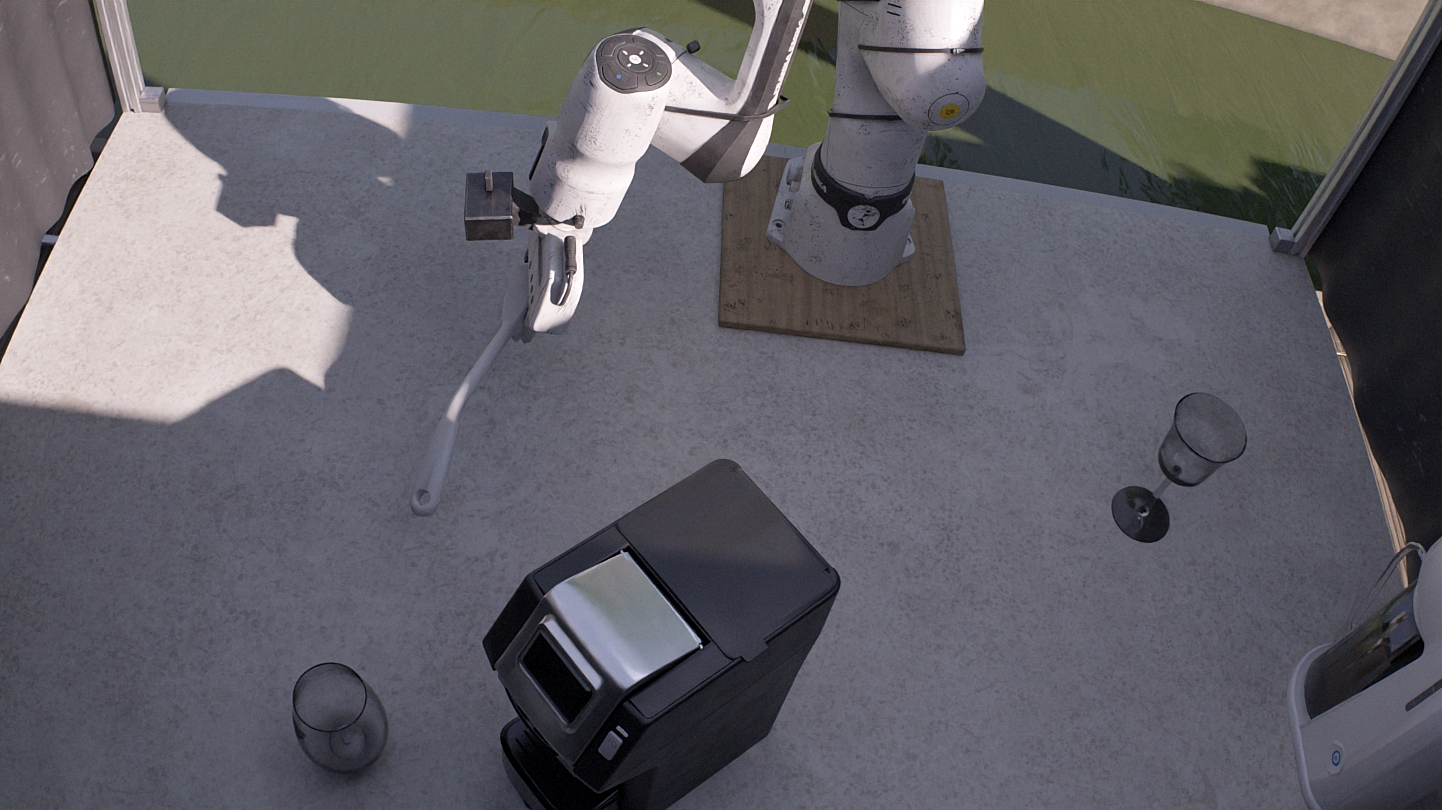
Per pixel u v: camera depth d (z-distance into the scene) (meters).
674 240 1.442
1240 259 1.569
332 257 1.363
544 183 1.084
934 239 1.484
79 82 1.357
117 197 1.382
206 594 1.095
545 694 0.804
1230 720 1.145
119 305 1.284
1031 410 1.356
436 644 1.100
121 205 1.374
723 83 1.083
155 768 0.985
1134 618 1.207
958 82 1.097
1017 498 1.281
